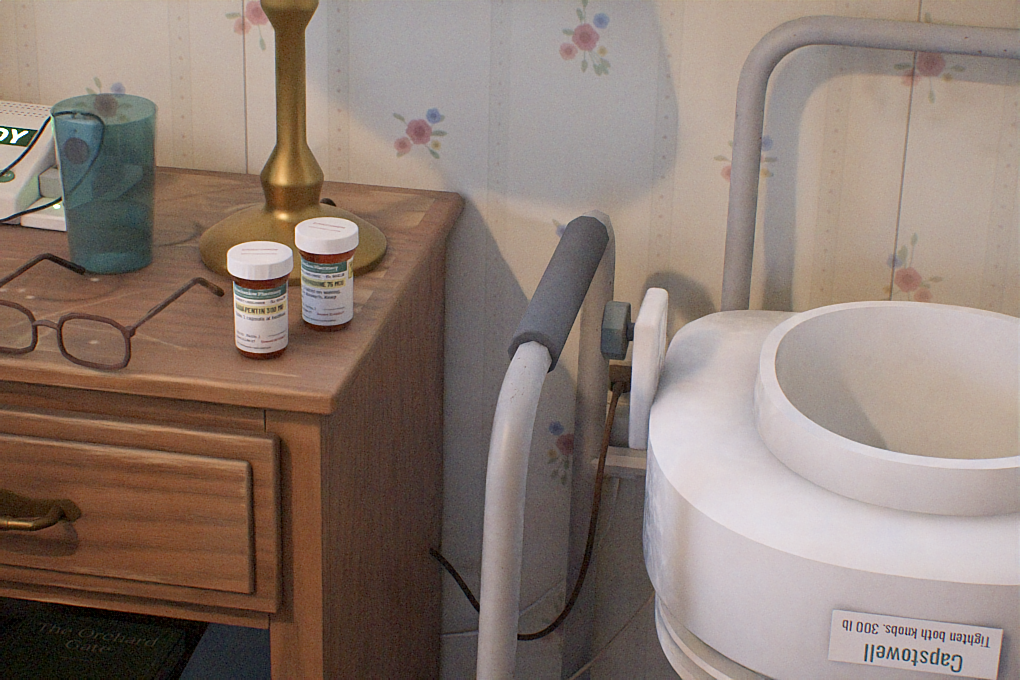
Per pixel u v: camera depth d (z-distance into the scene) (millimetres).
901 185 1682
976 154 1661
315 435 1416
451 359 1814
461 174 1748
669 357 1558
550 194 1740
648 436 1466
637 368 1477
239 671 1750
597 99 1702
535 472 1840
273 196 1569
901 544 1295
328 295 1457
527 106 1715
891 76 1650
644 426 1493
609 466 1742
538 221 1751
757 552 1316
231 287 1539
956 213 1682
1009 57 1588
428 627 1849
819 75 1661
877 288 1718
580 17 1679
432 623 1865
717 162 1703
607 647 1806
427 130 1739
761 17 1652
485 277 1779
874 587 1287
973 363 1566
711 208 1719
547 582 1880
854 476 1344
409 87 1728
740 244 1665
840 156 1682
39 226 1635
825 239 1711
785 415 1386
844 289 1724
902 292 1716
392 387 1614
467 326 1799
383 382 1583
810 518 1322
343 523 1501
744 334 1582
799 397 1558
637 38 1677
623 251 1747
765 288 1736
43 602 1970
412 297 1653
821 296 1730
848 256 1712
